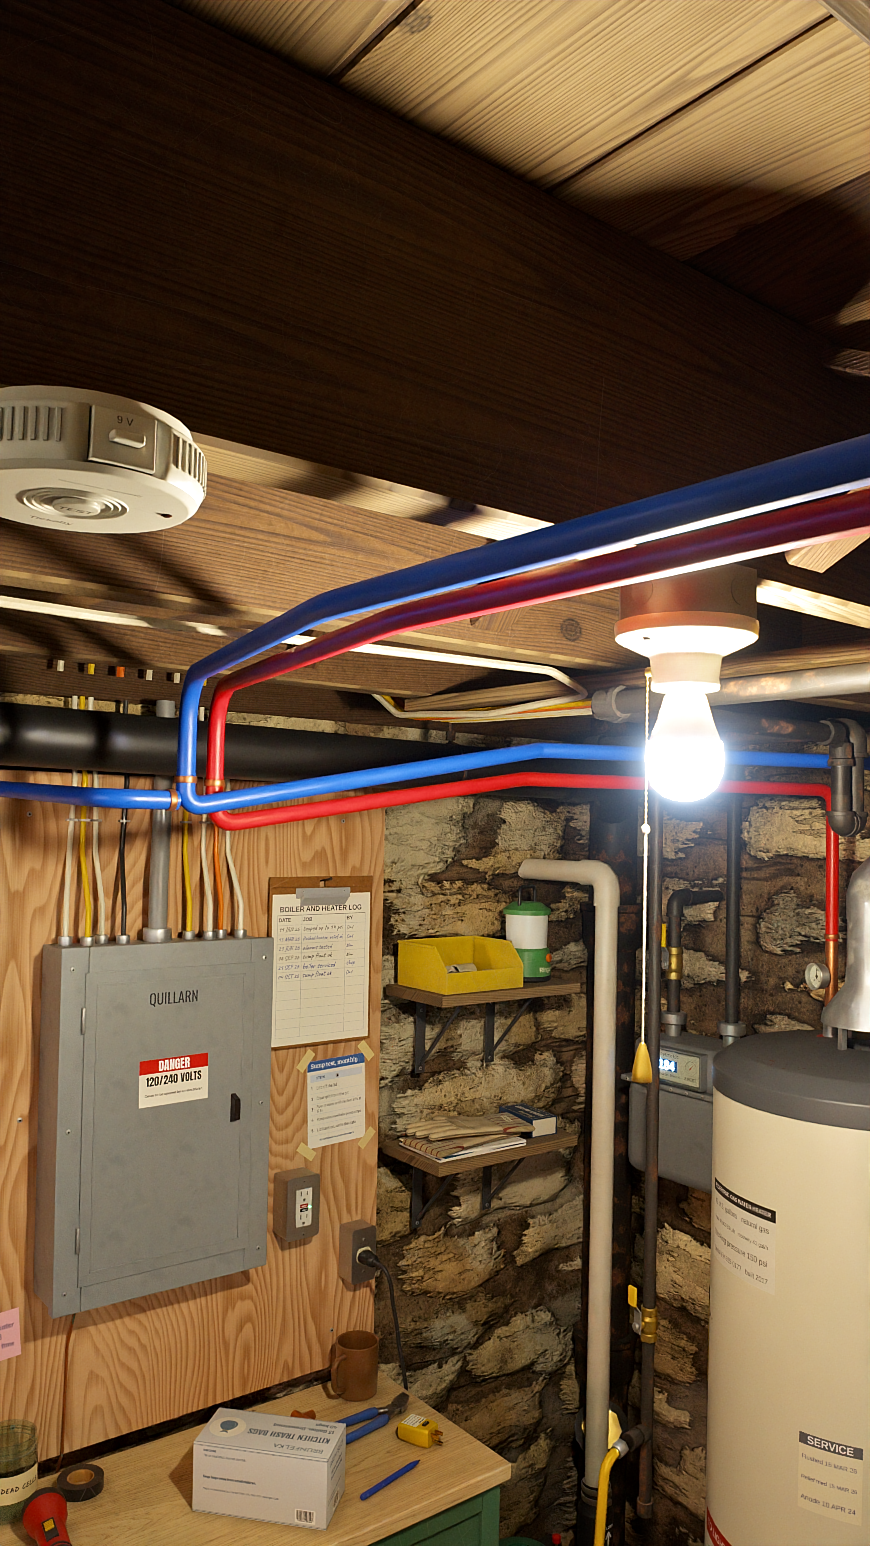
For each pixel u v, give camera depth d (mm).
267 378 609
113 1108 1707
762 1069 1666
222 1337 1930
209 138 589
